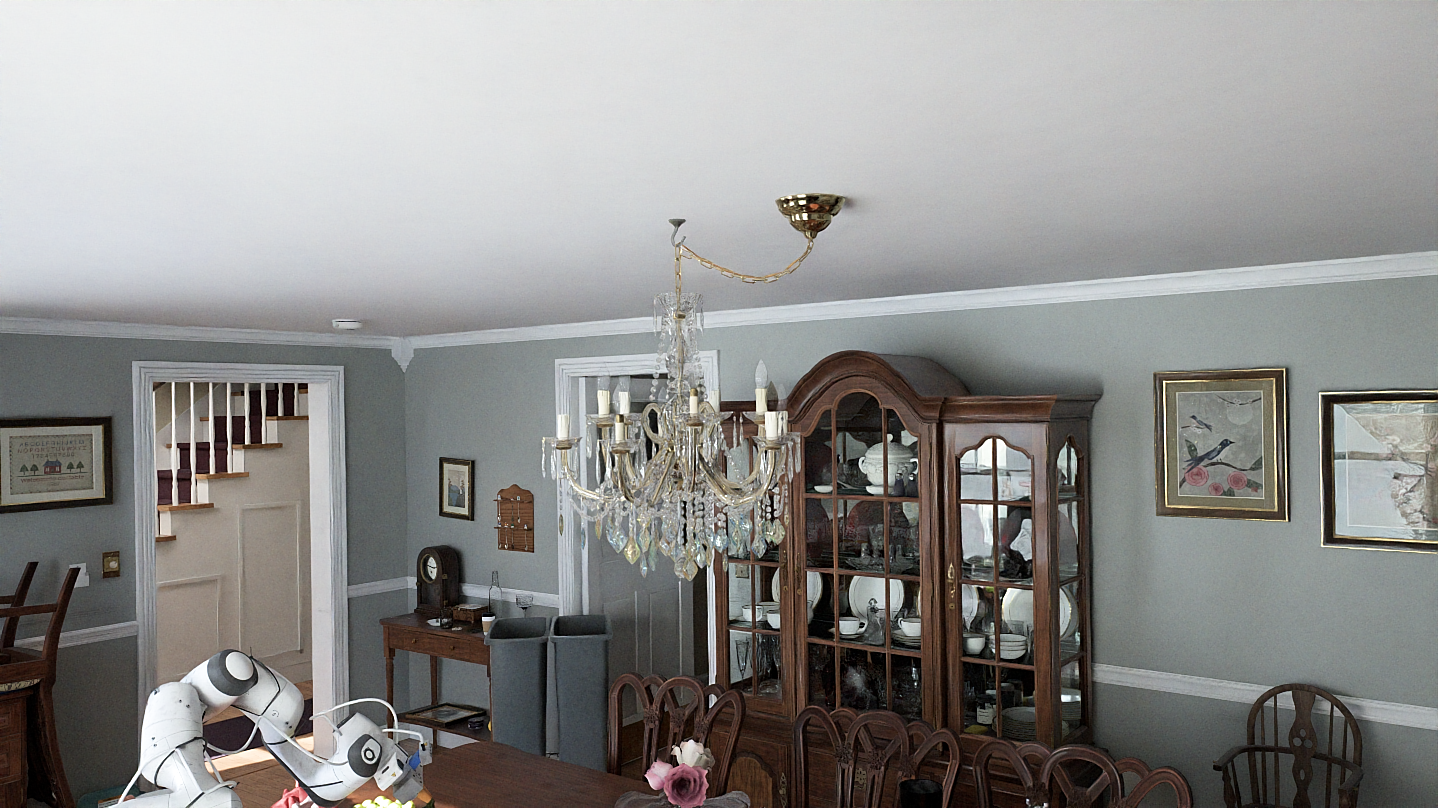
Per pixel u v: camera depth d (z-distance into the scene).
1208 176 2.130
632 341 5.302
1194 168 2.053
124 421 5.117
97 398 5.025
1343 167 2.075
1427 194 2.374
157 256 2.972
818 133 1.734
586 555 5.565
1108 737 3.966
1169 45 1.341
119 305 4.265
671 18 1.214
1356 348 3.487
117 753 5.086
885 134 1.748
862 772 4.023
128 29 1.232
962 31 1.273
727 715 4.417
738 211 2.411
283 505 7.622
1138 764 2.678
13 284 3.558
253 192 2.133
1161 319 3.834
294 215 2.384
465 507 6.029
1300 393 3.581
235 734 6.476
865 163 1.954
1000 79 1.464
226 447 7.476
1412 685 3.414
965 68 1.413
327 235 2.656
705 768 2.606
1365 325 3.471
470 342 5.984
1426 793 3.399
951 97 1.545
